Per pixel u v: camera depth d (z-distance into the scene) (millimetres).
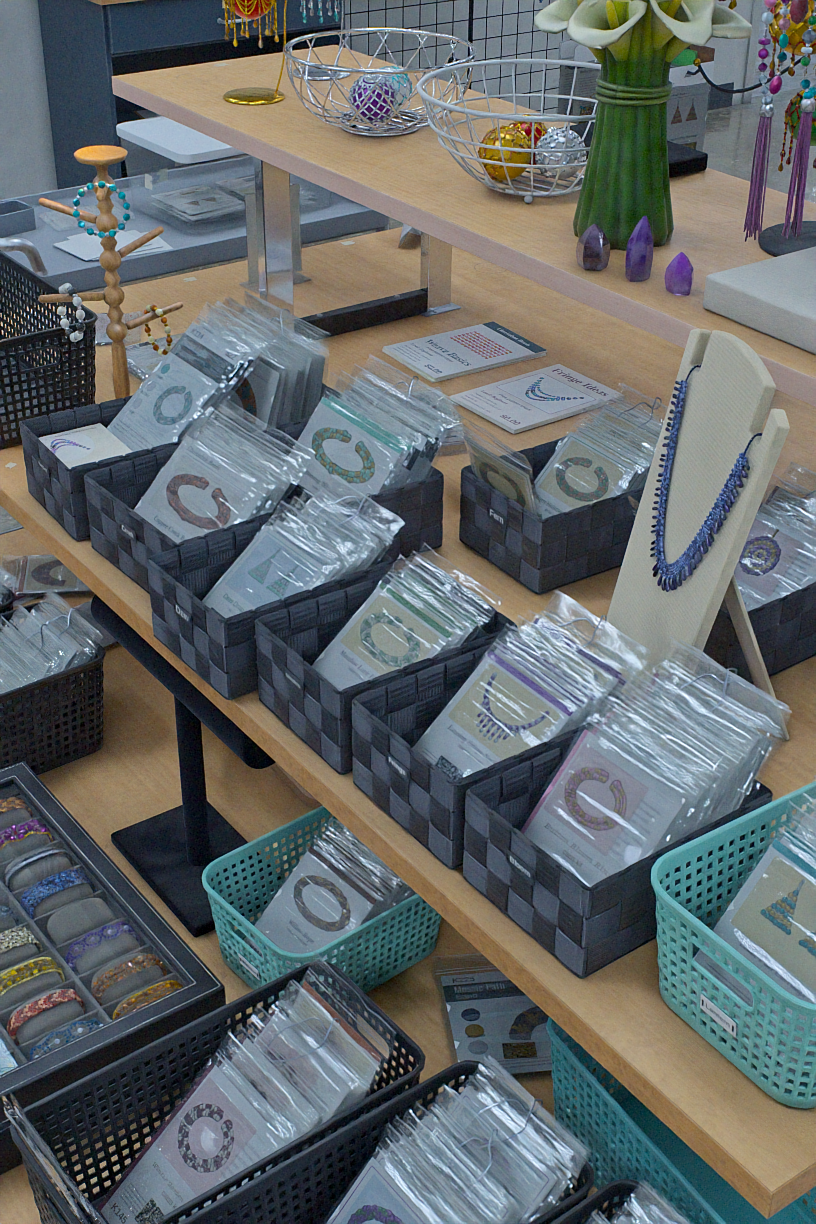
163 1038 1492
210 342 1923
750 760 1292
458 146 2097
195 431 1883
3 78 5168
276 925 1781
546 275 1715
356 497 1669
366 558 1627
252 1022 1556
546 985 1247
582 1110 1500
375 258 2701
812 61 7906
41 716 2031
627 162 1708
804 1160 1106
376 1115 1420
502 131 1874
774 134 6729
